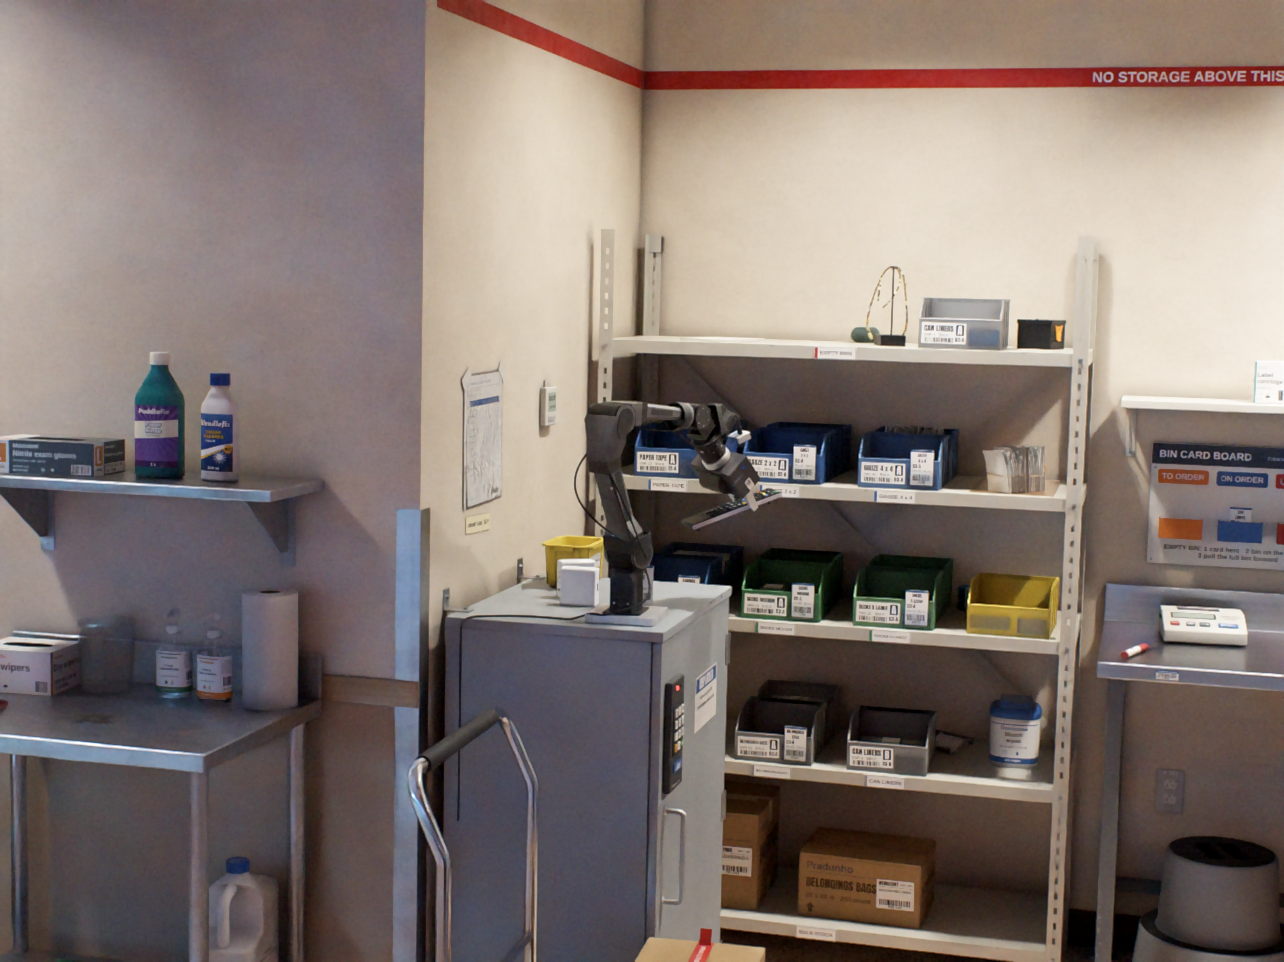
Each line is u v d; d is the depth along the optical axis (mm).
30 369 3950
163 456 3730
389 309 3721
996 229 4958
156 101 3816
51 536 3969
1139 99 4832
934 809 5143
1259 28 4739
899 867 4753
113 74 3836
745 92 5104
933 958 4944
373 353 3739
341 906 3867
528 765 3580
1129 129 4845
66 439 3875
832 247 5078
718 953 3400
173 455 3733
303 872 3827
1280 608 4829
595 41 4728
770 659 5229
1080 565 4949
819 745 4853
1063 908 4943
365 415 3755
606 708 3754
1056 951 4598
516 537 4321
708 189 5155
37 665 3793
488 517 4126
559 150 4490
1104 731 5001
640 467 4793
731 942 5030
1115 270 4886
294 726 3713
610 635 3734
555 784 3798
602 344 4768
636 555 3785
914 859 4783
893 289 4697
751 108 5103
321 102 3720
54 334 3927
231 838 3921
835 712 5085
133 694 3827
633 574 3800
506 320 4183
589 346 4805
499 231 4111
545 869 3821
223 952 3690
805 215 5090
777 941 5046
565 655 3768
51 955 3999
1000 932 4747
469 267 3943
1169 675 4353
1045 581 4738
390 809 3817
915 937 4696
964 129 4957
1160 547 4910
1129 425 4810
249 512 3844
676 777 3816
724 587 4275
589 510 4875
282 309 3783
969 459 5031
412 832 3808
